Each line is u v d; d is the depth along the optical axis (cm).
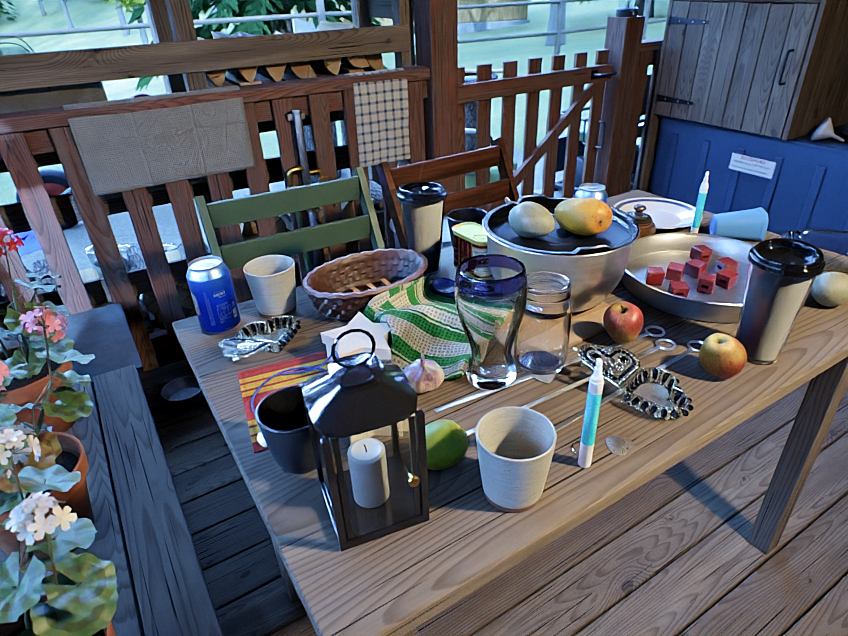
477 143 247.2
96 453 104.1
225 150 186.9
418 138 224.3
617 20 257.3
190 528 153.0
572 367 85.5
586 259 86.1
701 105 258.1
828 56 222.7
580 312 95.3
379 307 94.6
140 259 217.6
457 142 232.6
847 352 88.8
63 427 108.2
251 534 150.8
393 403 53.6
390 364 59.4
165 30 205.3
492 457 58.3
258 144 192.3
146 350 202.1
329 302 94.9
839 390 114.9
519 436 65.5
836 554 140.9
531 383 82.4
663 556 141.8
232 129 185.3
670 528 148.8
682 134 272.5
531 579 137.4
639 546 144.4
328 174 210.5
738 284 105.6
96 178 170.7
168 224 345.9
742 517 151.1
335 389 54.0
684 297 94.2
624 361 80.9
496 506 63.1
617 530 148.7
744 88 239.8
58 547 59.1
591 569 139.2
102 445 105.8
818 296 96.6
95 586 54.4
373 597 54.7
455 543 59.6
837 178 222.4
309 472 68.8
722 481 161.8
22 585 49.6
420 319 89.5
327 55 203.5
